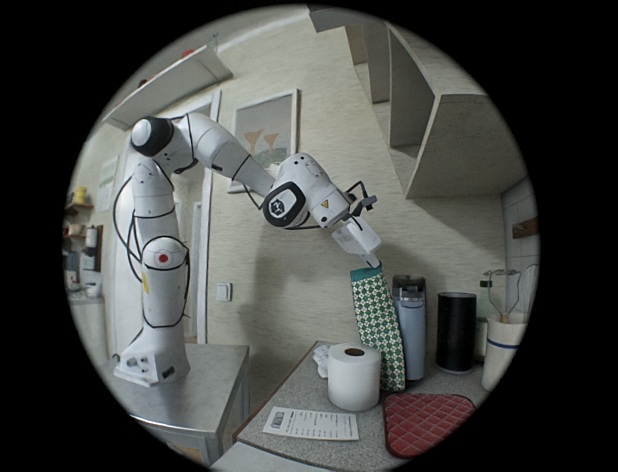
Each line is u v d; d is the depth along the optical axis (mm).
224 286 911
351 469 234
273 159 874
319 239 792
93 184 1567
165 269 480
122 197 1343
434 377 470
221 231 964
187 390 478
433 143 350
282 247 845
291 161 459
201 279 971
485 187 534
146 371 491
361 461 248
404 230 688
